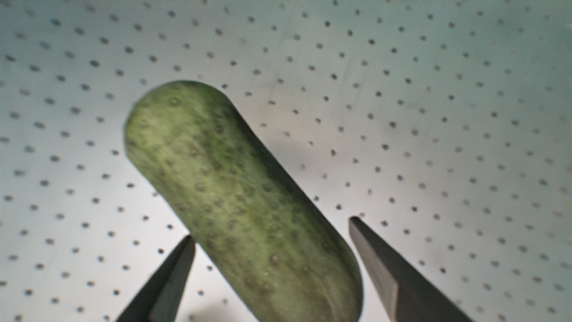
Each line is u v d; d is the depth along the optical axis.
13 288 0.227
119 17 0.241
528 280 0.256
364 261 0.098
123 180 0.236
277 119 0.247
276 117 0.247
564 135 0.264
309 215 0.105
